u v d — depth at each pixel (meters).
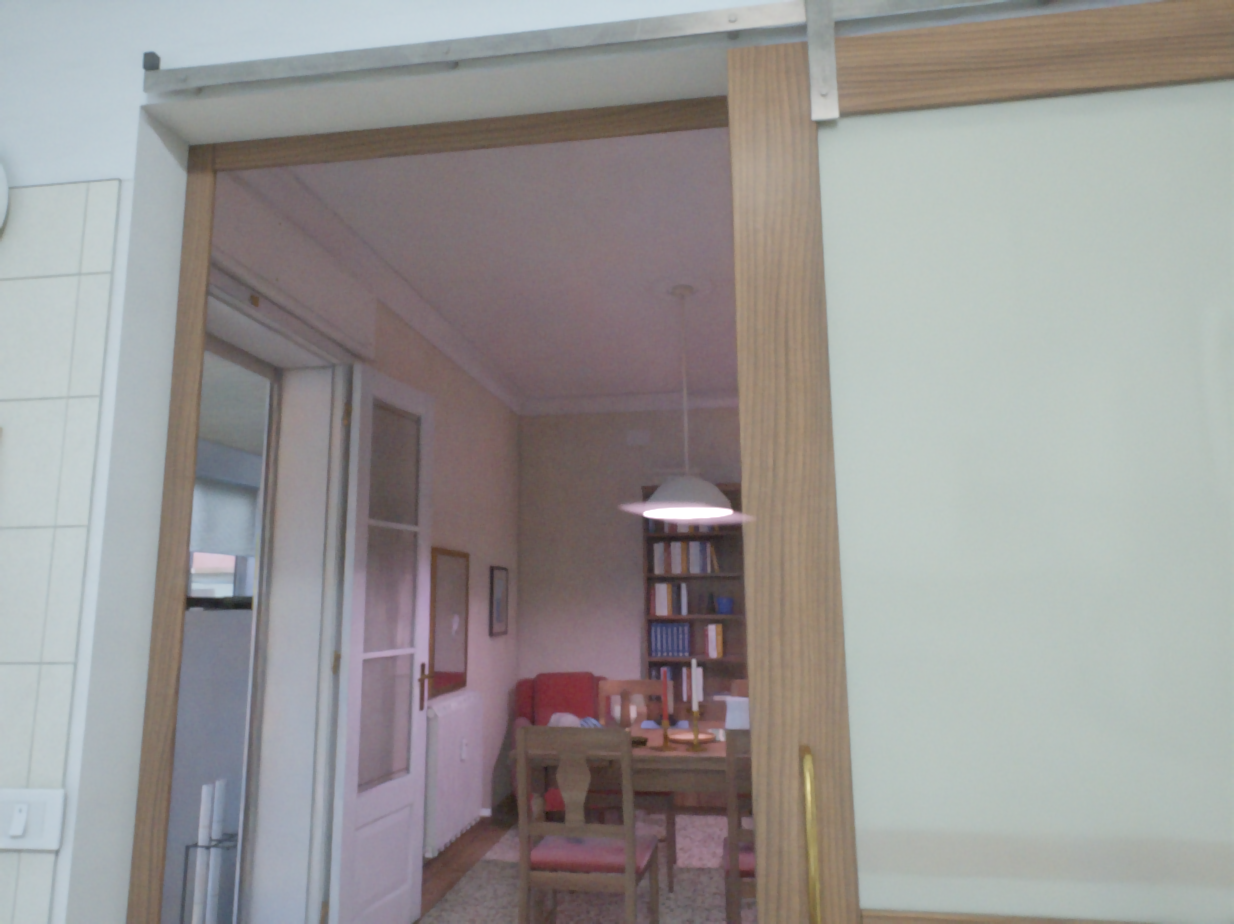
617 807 5.475
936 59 1.133
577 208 3.122
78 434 1.276
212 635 3.607
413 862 3.558
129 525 1.305
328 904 3.075
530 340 4.691
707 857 4.399
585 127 1.375
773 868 1.000
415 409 3.782
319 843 3.098
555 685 5.412
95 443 1.272
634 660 5.726
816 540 1.054
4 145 1.389
